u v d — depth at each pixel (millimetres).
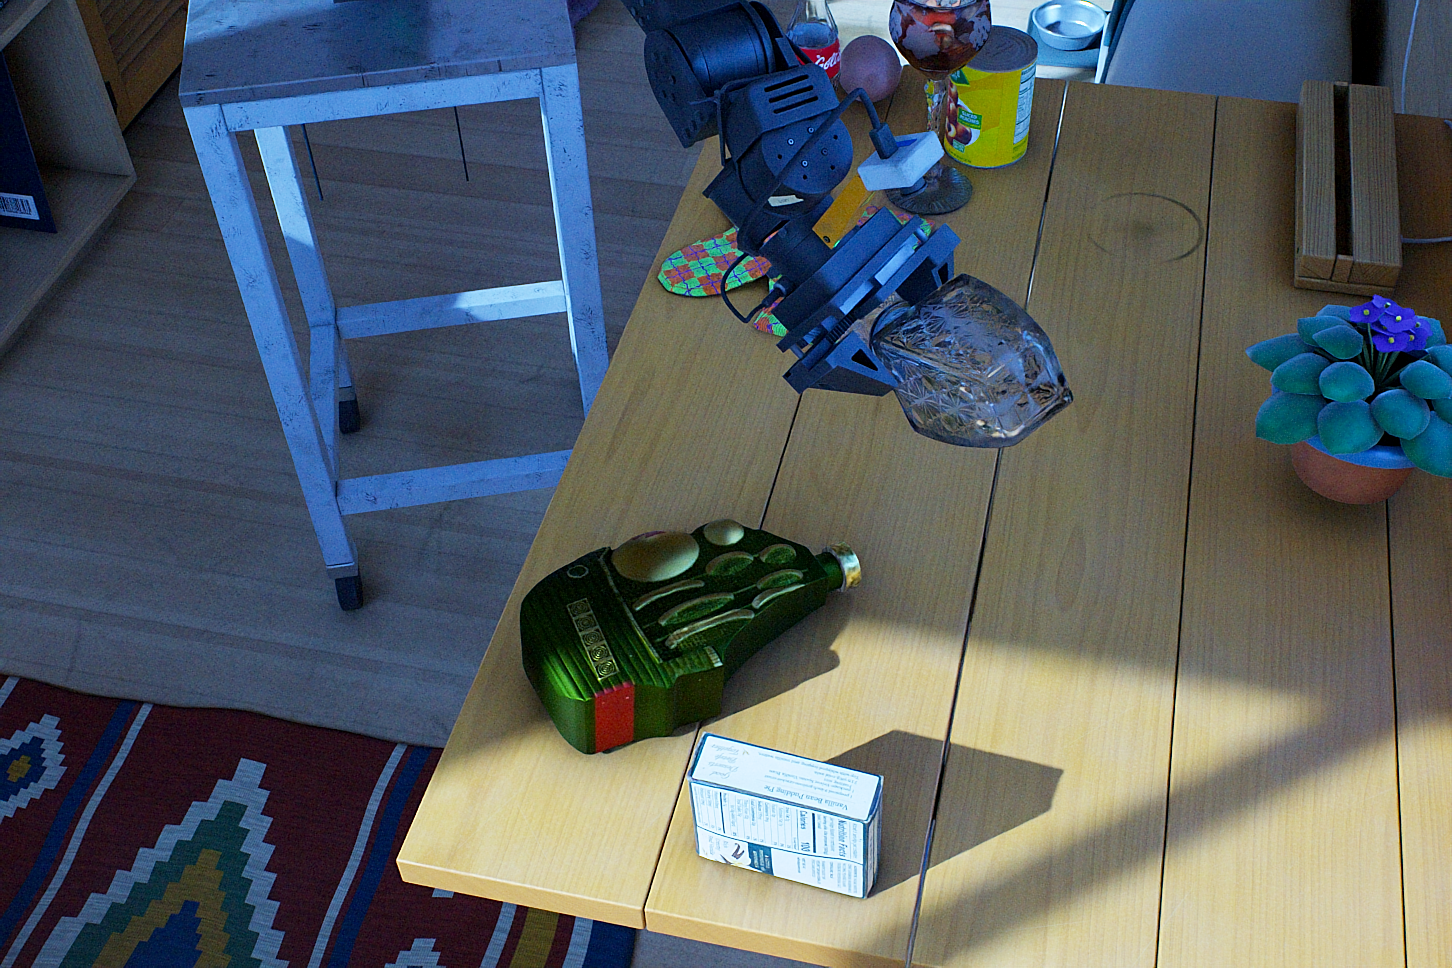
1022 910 987
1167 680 1100
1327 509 1202
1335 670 1102
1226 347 1326
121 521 2270
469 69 1610
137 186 2812
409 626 2126
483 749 1080
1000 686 1101
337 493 2006
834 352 1025
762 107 962
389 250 2668
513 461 2034
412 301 2253
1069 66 2971
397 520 2256
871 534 1199
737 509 1221
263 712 2039
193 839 1911
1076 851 1013
